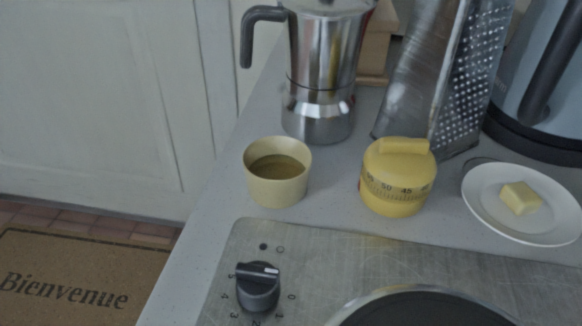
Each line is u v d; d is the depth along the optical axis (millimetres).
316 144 456
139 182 1371
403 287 312
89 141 1282
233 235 354
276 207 380
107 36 1018
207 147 1214
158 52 1027
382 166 349
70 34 1033
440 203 396
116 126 1218
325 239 353
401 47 395
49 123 1260
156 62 1048
